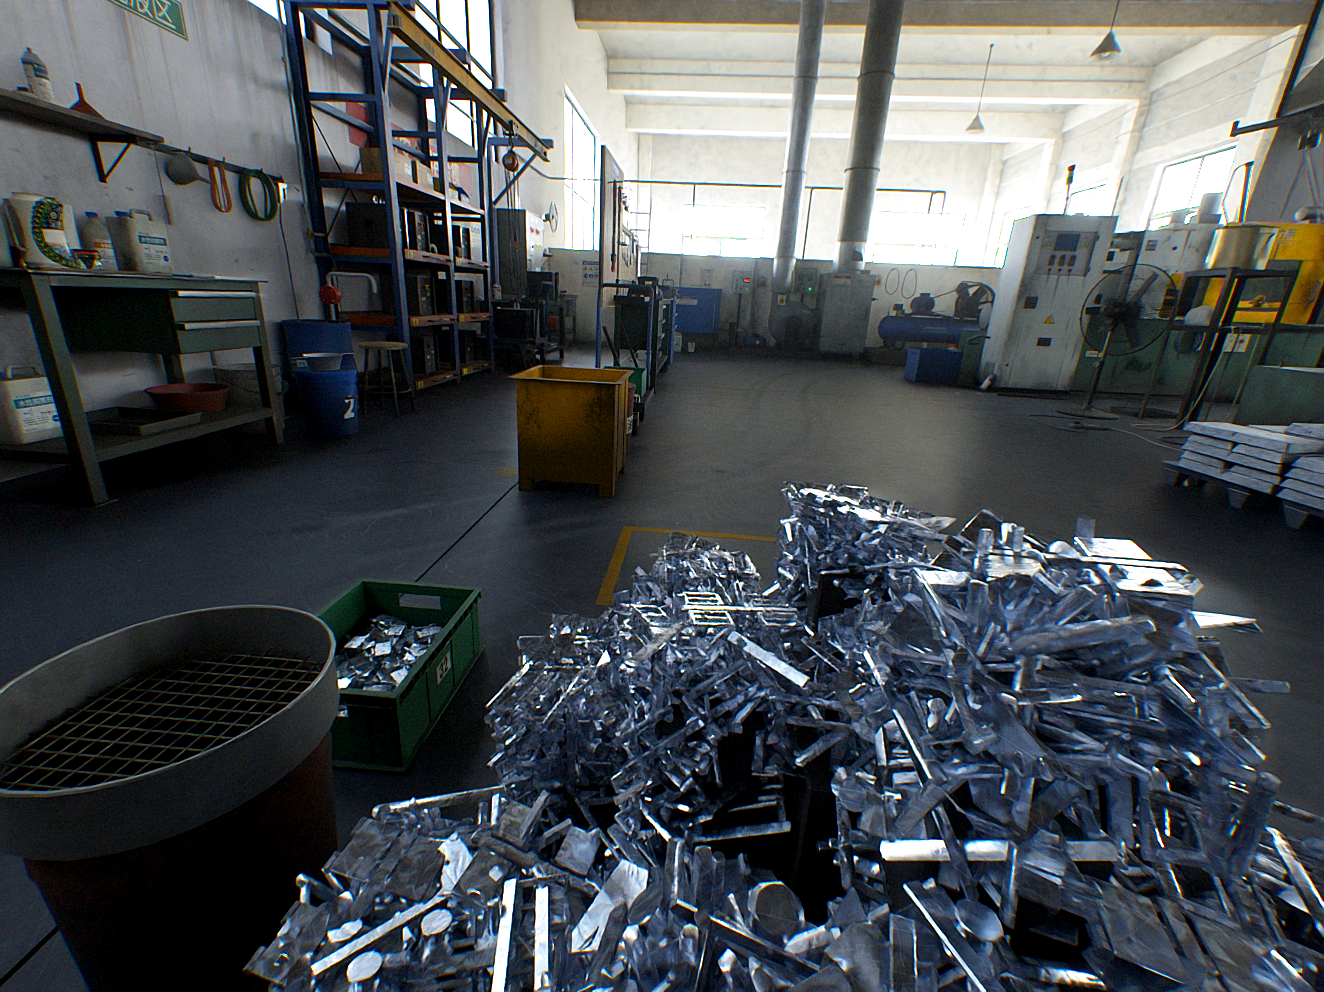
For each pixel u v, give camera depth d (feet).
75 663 2.489
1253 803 1.205
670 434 12.285
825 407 16.417
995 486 9.731
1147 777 0.888
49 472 8.196
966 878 0.992
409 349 14.174
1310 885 1.229
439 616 4.559
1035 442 13.216
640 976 0.818
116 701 2.606
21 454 6.964
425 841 1.544
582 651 2.894
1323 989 0.932
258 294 9.394
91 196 8.621
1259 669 4.947
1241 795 1.495
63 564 5.700
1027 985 1.067
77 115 7.652
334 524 6.920
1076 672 1.013
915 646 1.048
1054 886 1.017
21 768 2.236
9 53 7.564
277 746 2.186
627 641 3.106
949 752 1.048
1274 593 6.356
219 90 10.668
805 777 1.668
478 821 1.692
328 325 12.133
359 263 15.206
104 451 7.154
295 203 12.752
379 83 12.272
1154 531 8.023
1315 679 4.852
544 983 0.865
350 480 8.471
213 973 2.296
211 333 8.559
